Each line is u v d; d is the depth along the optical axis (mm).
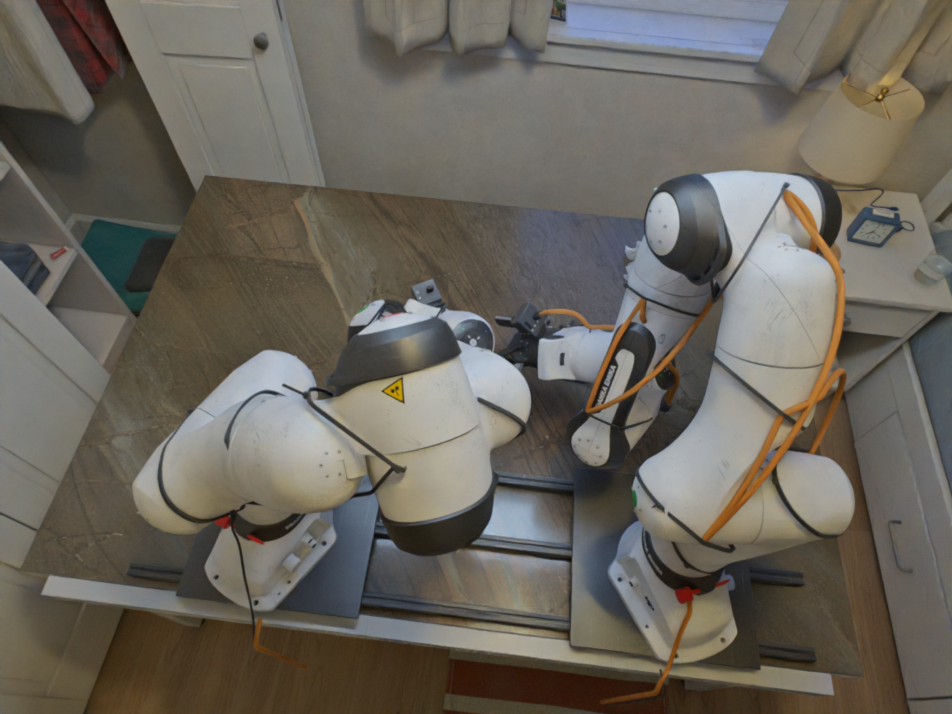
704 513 696
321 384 1222
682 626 908
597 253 1412
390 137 1851
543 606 1021
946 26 1327
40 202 1627
